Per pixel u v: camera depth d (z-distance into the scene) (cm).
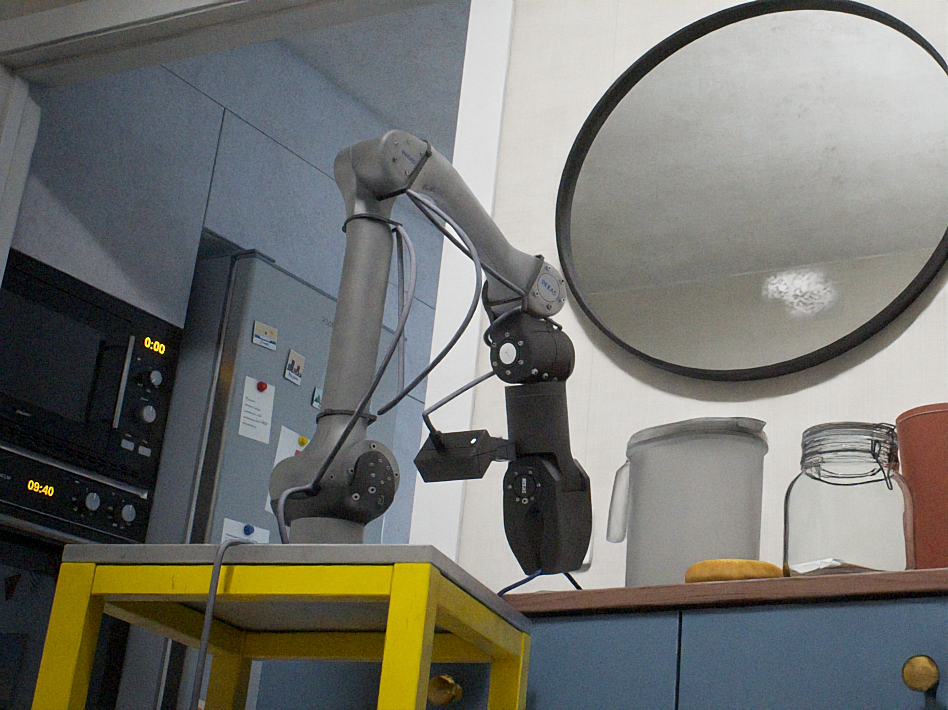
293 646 160.1
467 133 247.3
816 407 206.8
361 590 129.6
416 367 488.6
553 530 170.1
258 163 390.4
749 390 211.6
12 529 308.0
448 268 238.3
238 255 369.9
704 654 155.9
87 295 334.0
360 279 158.1
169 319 355.1
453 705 164.5
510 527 171.8
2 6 308.1
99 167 342.4
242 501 351.4
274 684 174.1
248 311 362.2
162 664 332.7
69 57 300.9
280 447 365.3
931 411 179.7
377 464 148.2
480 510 220.7
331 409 152.1
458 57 410.0
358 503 146.3
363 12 283.2
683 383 216.0
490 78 249.9
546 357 174.1
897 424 182.5
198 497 345.5
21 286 318.6
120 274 343.6
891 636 149.4
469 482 223.2
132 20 289.5
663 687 156.3
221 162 378.2
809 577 154.1
